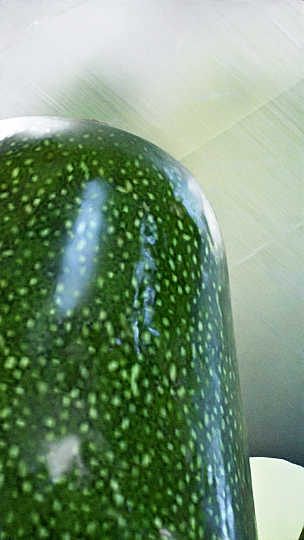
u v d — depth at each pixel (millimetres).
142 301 157
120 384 150
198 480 152
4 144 166
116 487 144
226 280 173
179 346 158
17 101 251
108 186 163
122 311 155
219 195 262
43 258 155
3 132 169
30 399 146
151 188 166
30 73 246
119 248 159
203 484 153
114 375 151
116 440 147
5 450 142
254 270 274
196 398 157
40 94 249
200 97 247
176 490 149
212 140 253
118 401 149
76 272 155
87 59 243
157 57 242
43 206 159
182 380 156
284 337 287
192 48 240
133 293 157
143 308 157
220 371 163
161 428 151
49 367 148
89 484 143
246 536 158
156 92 247
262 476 252
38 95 250
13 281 153
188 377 157
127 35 239
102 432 147
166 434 151
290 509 243
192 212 169
